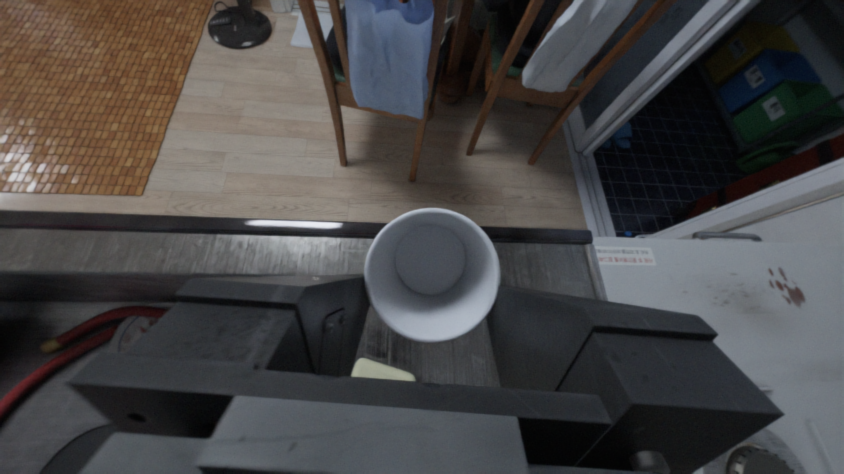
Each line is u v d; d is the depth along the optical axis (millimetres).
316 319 68
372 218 1303
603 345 54
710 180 1640
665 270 441
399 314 139
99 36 1485
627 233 1424
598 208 1470
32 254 325
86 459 411
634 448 54
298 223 370
